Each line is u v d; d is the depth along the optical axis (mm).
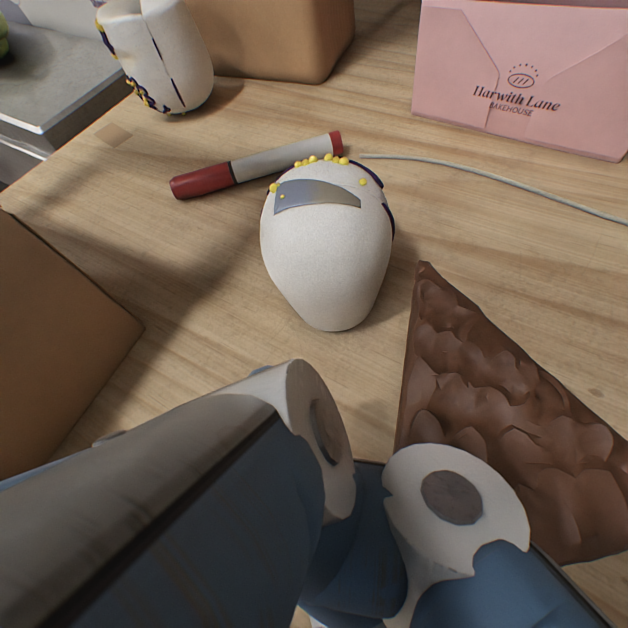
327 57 323
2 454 168
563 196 231
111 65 416
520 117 250
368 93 319
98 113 404
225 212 267
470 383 113
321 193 148
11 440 169
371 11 395
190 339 216
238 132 316
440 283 134
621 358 176
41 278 158
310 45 307
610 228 214
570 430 103
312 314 181
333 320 185
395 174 262
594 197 227
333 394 187
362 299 172
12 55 459
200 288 234
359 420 179
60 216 292
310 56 315
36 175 325
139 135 336
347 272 152
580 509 94
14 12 496
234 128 320
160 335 220
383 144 281
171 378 205
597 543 91
